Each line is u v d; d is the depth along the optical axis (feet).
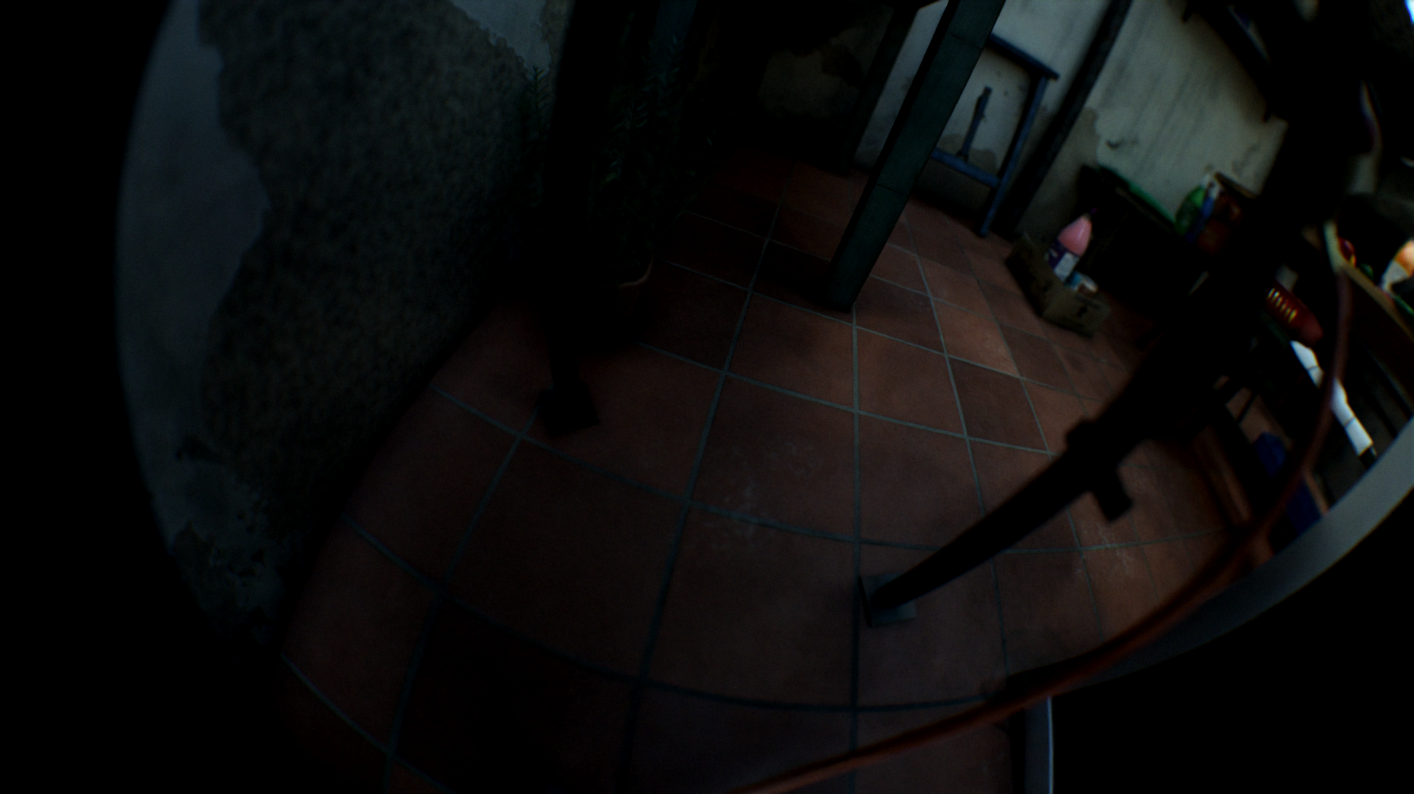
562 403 1.235
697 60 3.183
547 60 1.290
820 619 1.054
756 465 1.484
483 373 1.263
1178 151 4.506
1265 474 1.563
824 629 1.027
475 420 1.107
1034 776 0.511
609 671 0.694
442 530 0.758
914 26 4.168
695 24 1.664
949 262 3.800
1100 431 0.543
